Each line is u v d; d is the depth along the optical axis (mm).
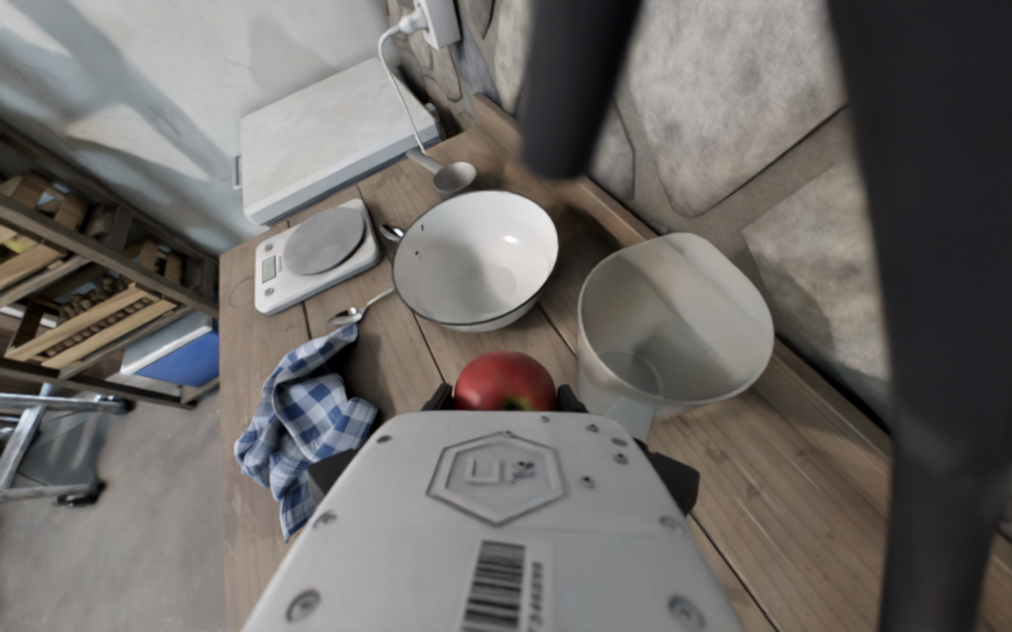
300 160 754
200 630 999
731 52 196
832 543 241
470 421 113
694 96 234
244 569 302
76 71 754
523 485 79
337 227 493
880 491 232
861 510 247
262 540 312
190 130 954
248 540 315
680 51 226
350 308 446
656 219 358
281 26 885
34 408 1241
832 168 187
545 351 365
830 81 161
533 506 70
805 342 264
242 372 423
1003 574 180
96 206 948
